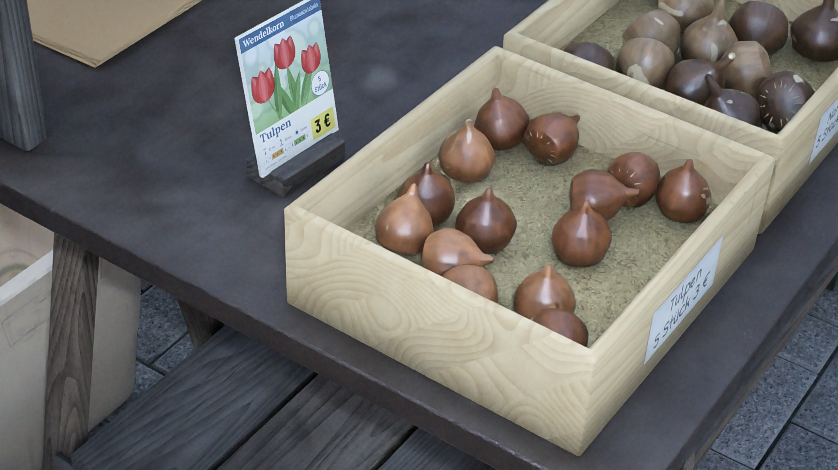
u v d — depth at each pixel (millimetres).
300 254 964
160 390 1606
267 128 1071
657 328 932
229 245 1048
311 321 989
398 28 1285
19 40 1067
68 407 1527
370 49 1256
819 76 1184
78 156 1123
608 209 1004
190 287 1017
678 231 1022
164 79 1209
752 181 990
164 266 1028
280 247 1048
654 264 993
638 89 1076
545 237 1008
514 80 1108
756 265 1052
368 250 921
